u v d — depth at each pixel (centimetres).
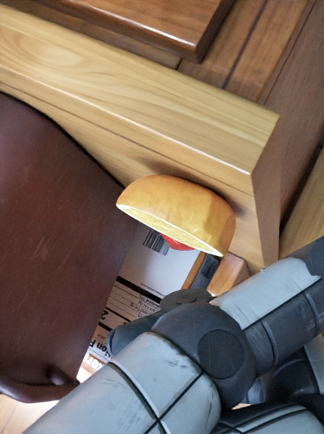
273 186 36.6
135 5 31.7
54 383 53.0
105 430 13.1
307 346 17.9
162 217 32.2
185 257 67.0
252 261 58.3
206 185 34.1
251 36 32.2
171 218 32.2
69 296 49.6
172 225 32.6
